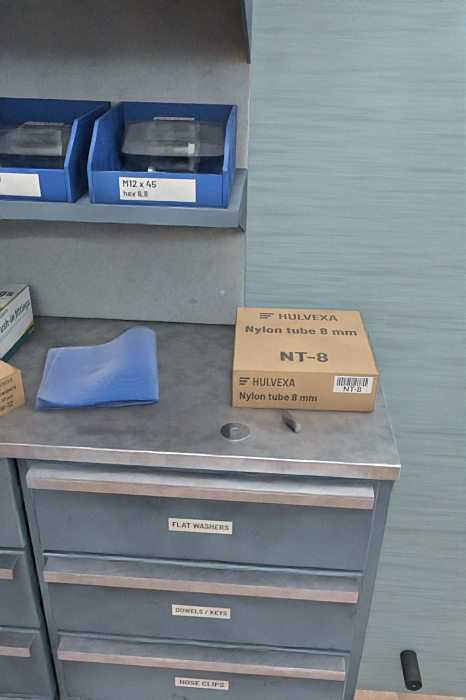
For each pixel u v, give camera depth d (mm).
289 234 861
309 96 776
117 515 721
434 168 806
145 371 762
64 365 801
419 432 1002
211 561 754
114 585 745
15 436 687
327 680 837
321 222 850
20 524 742
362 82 764
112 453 673
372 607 1200
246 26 627
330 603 766
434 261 865
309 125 792
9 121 787
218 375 800
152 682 865
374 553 744
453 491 1054
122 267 883
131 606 793
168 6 724
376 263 872
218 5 720
